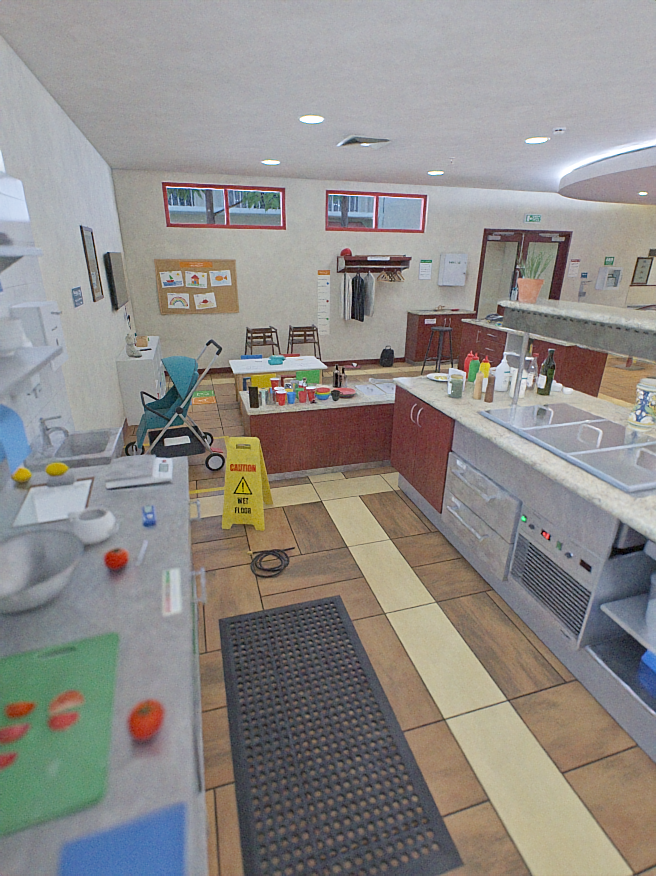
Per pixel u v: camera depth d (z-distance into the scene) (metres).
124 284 5.379
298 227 6.696
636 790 1.578
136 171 5.882
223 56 2.512
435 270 7.550
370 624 2.289
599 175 4.871
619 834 1.457
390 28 2.189
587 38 2.266
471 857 1.399
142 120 3.720
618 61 2.526
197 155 5.016
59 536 1.270
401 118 3.617
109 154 4.990
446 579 2.613
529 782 1.602
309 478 3.789
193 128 3.948
